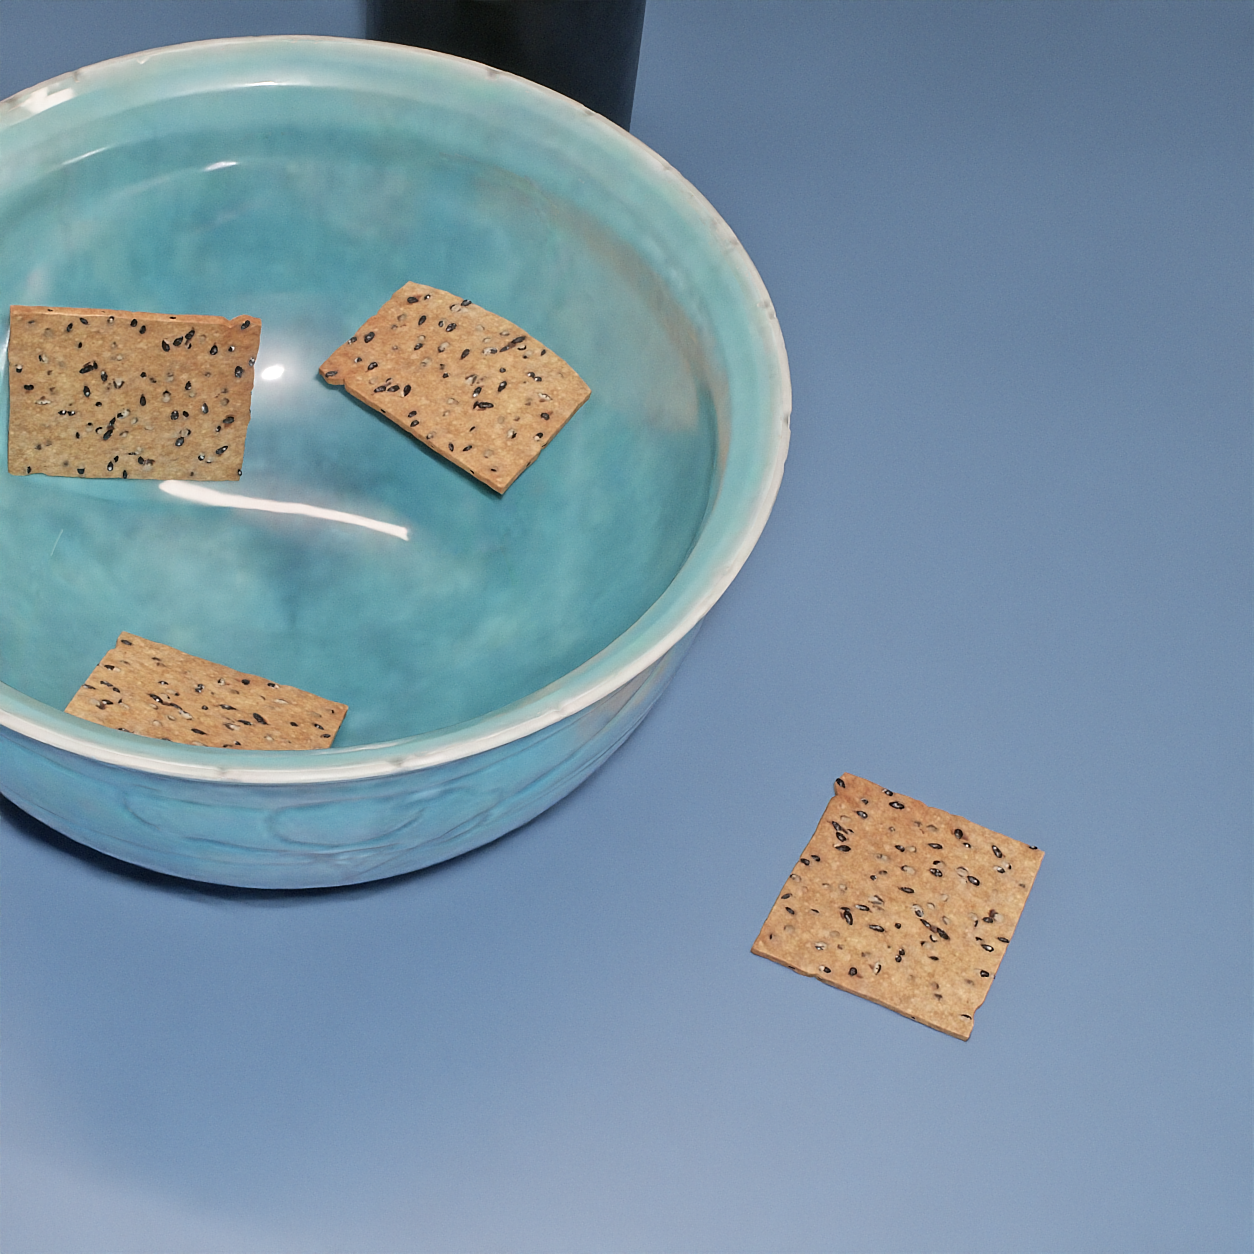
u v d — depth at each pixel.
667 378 0.372
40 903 0.390
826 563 0.441
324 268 0.414
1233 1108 0.361
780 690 0.421
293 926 0.388
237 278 0.415
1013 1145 0.358
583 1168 0.357
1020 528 0.447
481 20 0.444
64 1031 0.374
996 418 0.468
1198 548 0.444
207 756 0.286
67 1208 0.352
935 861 0.393
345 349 0.400
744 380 0.335
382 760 0.284
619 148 0.368
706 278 0.351
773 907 0.387
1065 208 0.515
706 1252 0.347
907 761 0.410
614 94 0.475
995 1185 0.353
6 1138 0.361
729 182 0.518
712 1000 0.377
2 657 0.374
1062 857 0.395
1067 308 0.491
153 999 0.378
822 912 0.386
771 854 0.397
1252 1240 0.344
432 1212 0.352
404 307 0.407
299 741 0.371
